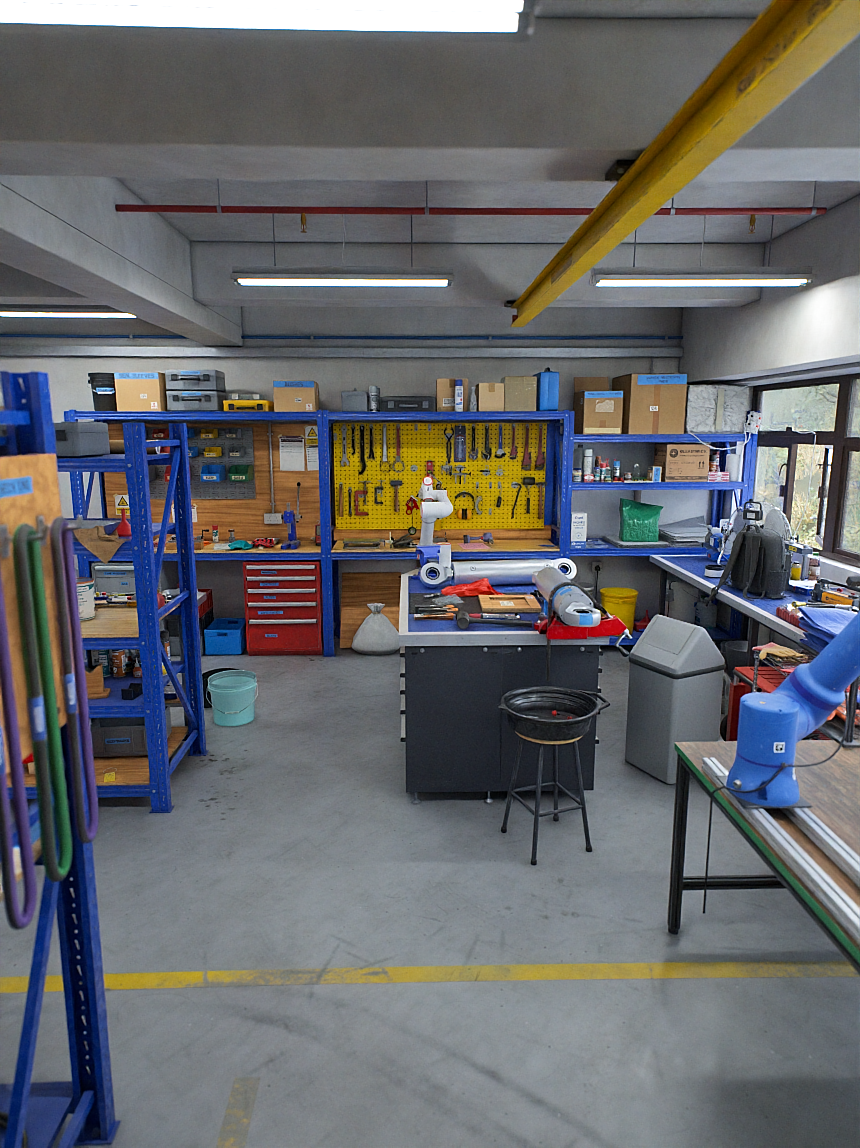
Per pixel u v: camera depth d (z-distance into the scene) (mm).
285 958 2695
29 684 1501
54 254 2980
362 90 2220
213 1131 2047
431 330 6334
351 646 6450
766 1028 2391
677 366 6440
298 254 4834
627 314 6349
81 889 1882
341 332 6319
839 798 2316
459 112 2237
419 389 6423
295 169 2432
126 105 2213
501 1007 2469
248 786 3974
